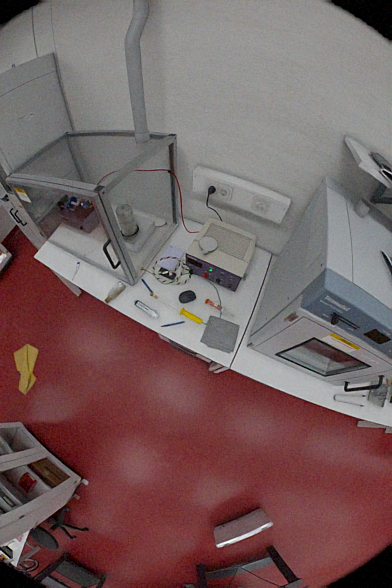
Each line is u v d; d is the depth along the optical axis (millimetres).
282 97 441
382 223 476
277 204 820
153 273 1117
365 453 1078
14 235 2322
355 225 449
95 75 547
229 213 1110
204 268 1019
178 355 1662
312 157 593
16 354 1587
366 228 450
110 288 1089
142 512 1006
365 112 287
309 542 588
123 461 1246
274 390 1516
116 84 598
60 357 1617
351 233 432
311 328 506
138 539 821
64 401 1443
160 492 1123
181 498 1098
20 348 1623
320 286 378
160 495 1108
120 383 1548
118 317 1800
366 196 562
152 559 661
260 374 895
